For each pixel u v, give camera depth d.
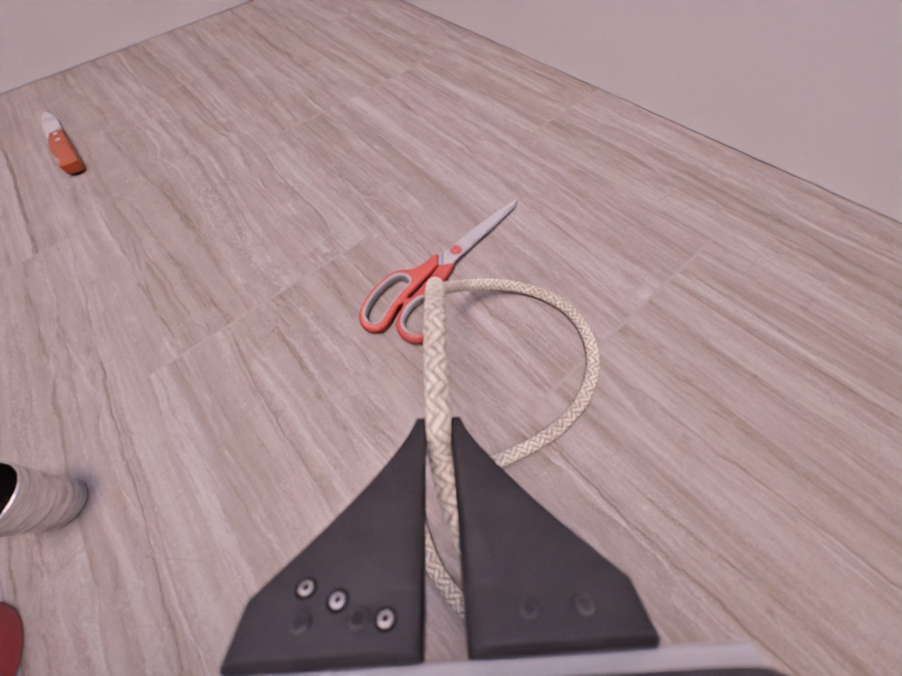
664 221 0.356
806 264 0.320
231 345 0.319
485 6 0.533
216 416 0.287
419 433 0.130
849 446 0.246
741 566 0.217
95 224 0.410
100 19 0.599
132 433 0.285
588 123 0.442
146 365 0.314
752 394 0.267
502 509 0.099
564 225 0.362
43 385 0.311
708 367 0.280
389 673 0.070
